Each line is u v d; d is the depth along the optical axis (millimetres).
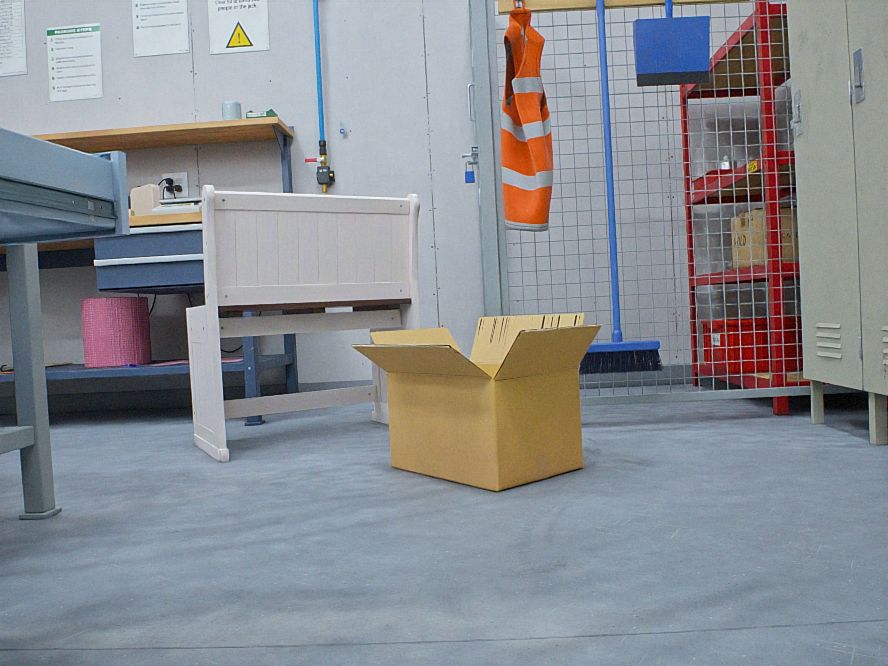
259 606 1074
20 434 1575
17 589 1179
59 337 3743
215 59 3666
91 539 1451
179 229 2929
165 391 3730
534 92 2327
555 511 1502
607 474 1803
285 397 2693
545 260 3646
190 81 3675
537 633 940
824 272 2155
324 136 3616
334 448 2356
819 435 2138
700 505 1484
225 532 1465
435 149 3645
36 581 1215
